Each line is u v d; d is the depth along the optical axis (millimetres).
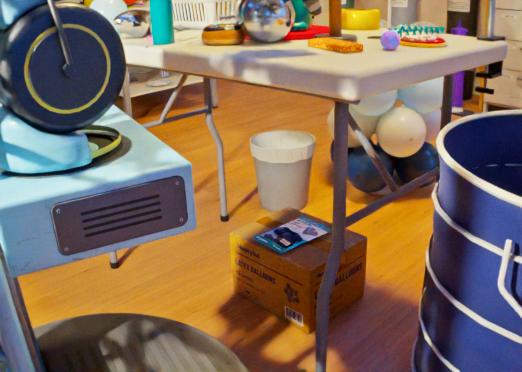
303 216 1520
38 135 488
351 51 874
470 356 738
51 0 460
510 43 3007
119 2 1358
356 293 1459
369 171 2004
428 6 3954
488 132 998
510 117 1005
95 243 509
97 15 495
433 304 837
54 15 460
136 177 510
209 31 1007
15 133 486
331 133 2106
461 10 3465
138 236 531
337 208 930
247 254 1431
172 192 534
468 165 998
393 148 1957
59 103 494
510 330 666
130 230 524
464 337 743
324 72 746
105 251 519
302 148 1918
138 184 513
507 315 663
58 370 800
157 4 1040
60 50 478
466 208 710
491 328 682
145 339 879
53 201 474
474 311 721
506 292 620
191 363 821
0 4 455
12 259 470
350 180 2074
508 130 1013
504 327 673
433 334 850
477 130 983
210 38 1008
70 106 503
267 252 1365
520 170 1055
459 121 931
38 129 502
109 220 509
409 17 3839
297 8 1085
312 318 1330
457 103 3327
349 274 1400
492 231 662
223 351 848
